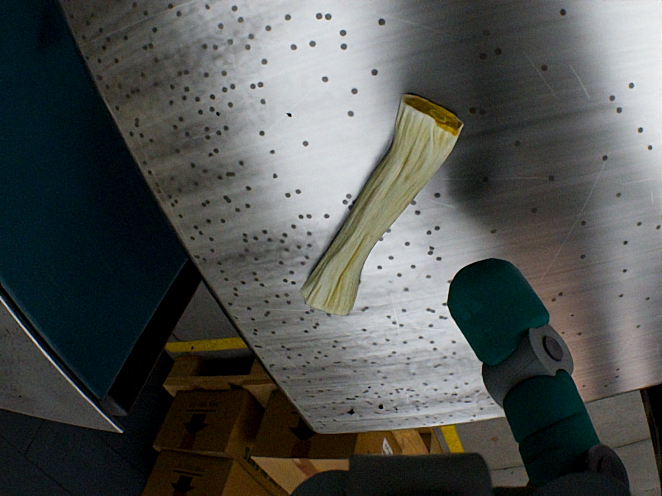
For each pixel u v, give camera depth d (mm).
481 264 92
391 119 98
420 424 159
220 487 1086
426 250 115
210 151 109
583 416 71
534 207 104
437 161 94
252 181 112
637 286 111
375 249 117
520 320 83
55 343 194
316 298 121
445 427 1566
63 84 228
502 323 84
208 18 91
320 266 116
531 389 76
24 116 199
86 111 245
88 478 1064
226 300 137
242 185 113
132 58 98
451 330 129
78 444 1081
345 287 116
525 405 75
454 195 105
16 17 193
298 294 130
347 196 110
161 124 107
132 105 105
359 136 101
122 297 248
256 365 1408
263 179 111
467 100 93
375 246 117
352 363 144
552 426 70
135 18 92
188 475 1139
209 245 126
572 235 106
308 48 92
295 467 1128
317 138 103
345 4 86
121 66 99
